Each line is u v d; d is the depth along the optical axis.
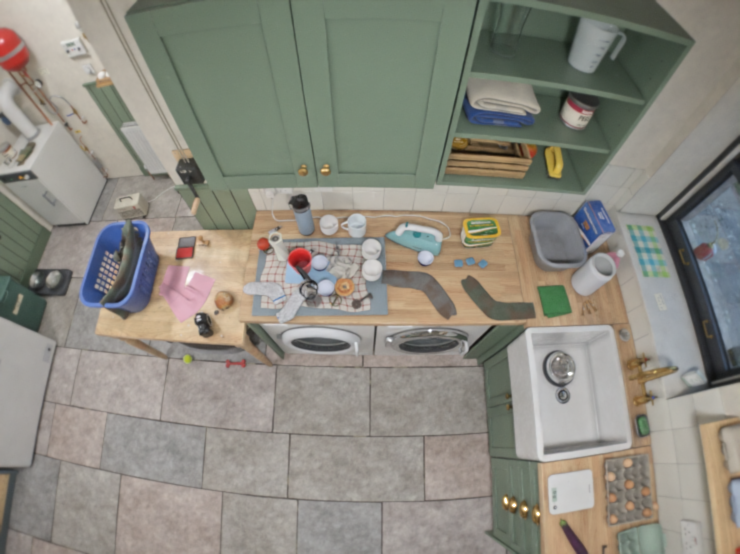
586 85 0.836
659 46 0.735
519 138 1.029
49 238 2.854
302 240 1.760
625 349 1.533
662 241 1.615
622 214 1.681
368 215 1.841
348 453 2.173
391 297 1.652
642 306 1.479
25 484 1.922
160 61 0.737
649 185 1.473
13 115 2.029
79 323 2.498
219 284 1.835
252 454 2.153
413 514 2.007
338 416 2.275
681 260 1.542
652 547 1.105
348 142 1.044
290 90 0.857
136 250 1.775
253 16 0.661
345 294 1.612
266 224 1.816
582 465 1.319
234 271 1.868
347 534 1.951
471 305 1.638
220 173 1.144
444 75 0.812
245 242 1.944
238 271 1.868
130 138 2.571
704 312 1.378
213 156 1.071
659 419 1.312
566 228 1.745
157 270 1.867
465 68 0.808
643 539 1.138
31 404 2.053
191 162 1.442
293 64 0.785
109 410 2.221
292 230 1.801
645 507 1.197
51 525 1.821
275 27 0.691
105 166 2.988
